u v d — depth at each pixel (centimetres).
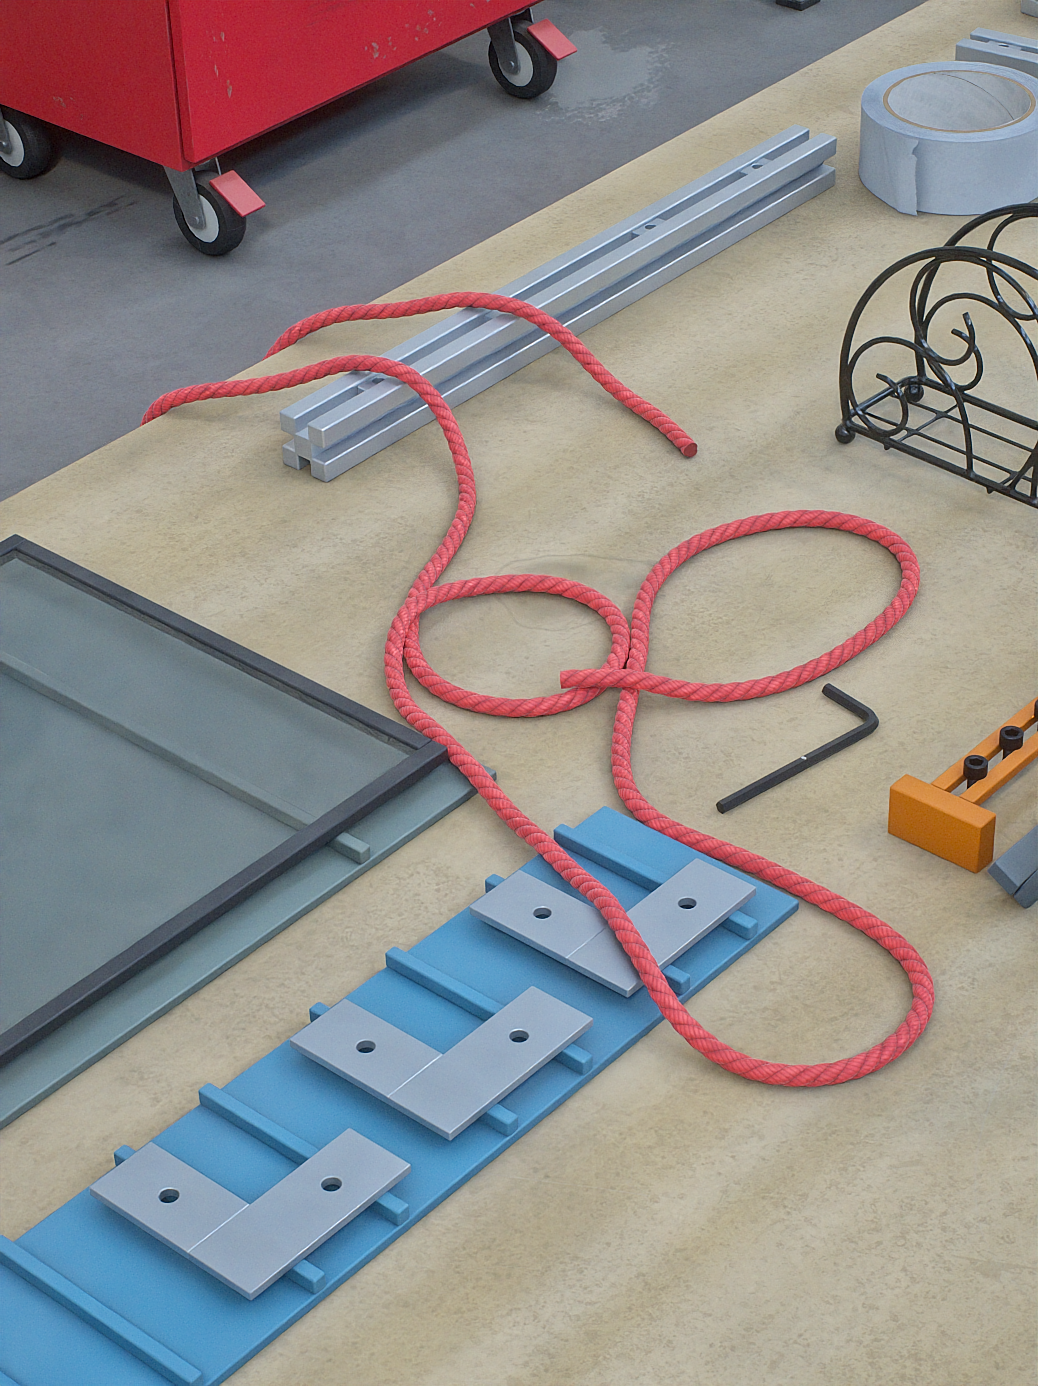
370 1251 104.6
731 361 156.7
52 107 355.5
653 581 138.2
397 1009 114.9
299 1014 115.6
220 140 344.9
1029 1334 101.2
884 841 123.3
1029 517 143.3
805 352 157.2
